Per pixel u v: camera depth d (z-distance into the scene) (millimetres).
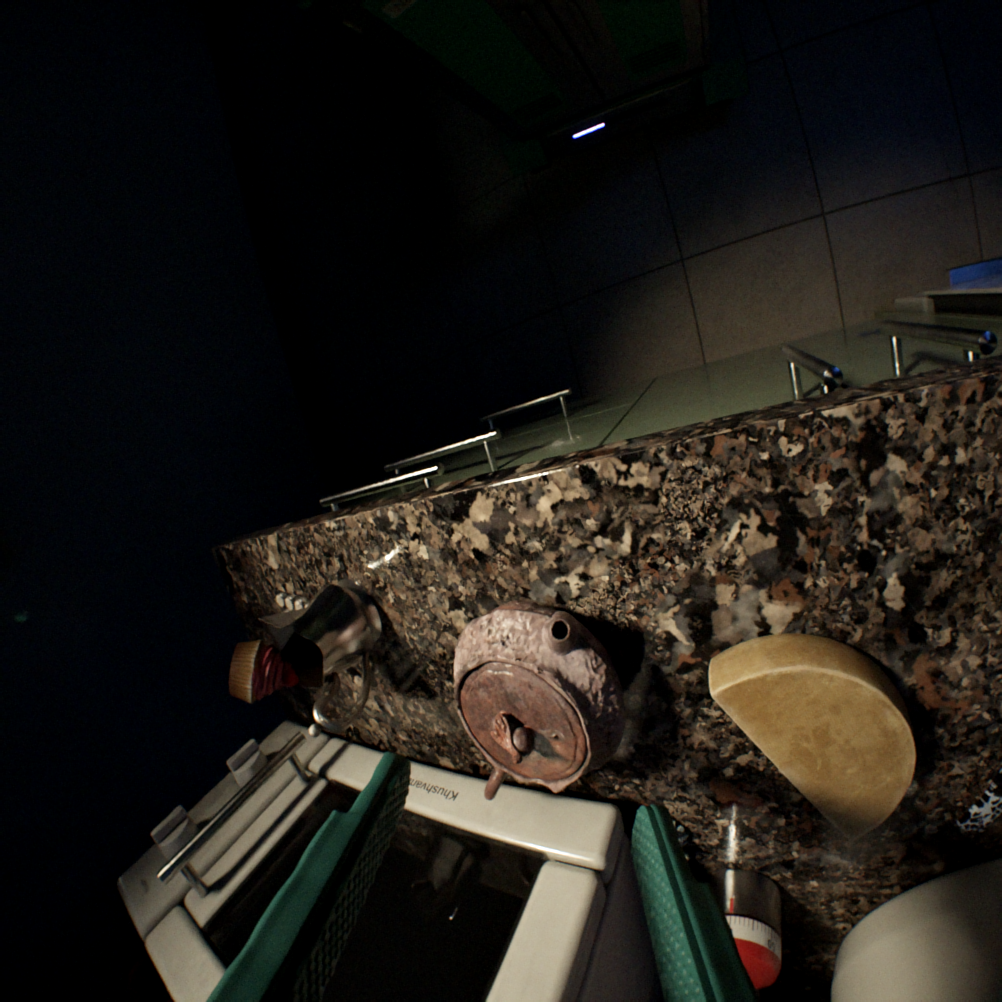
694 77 627
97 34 854
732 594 208
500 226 1067
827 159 703
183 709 1014
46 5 706
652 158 860
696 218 863
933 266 667
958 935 142
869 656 182
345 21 351
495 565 272
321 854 104
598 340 1053
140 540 989
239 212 1345
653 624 234
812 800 188
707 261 882
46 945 557
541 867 246
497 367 1201
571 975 181
